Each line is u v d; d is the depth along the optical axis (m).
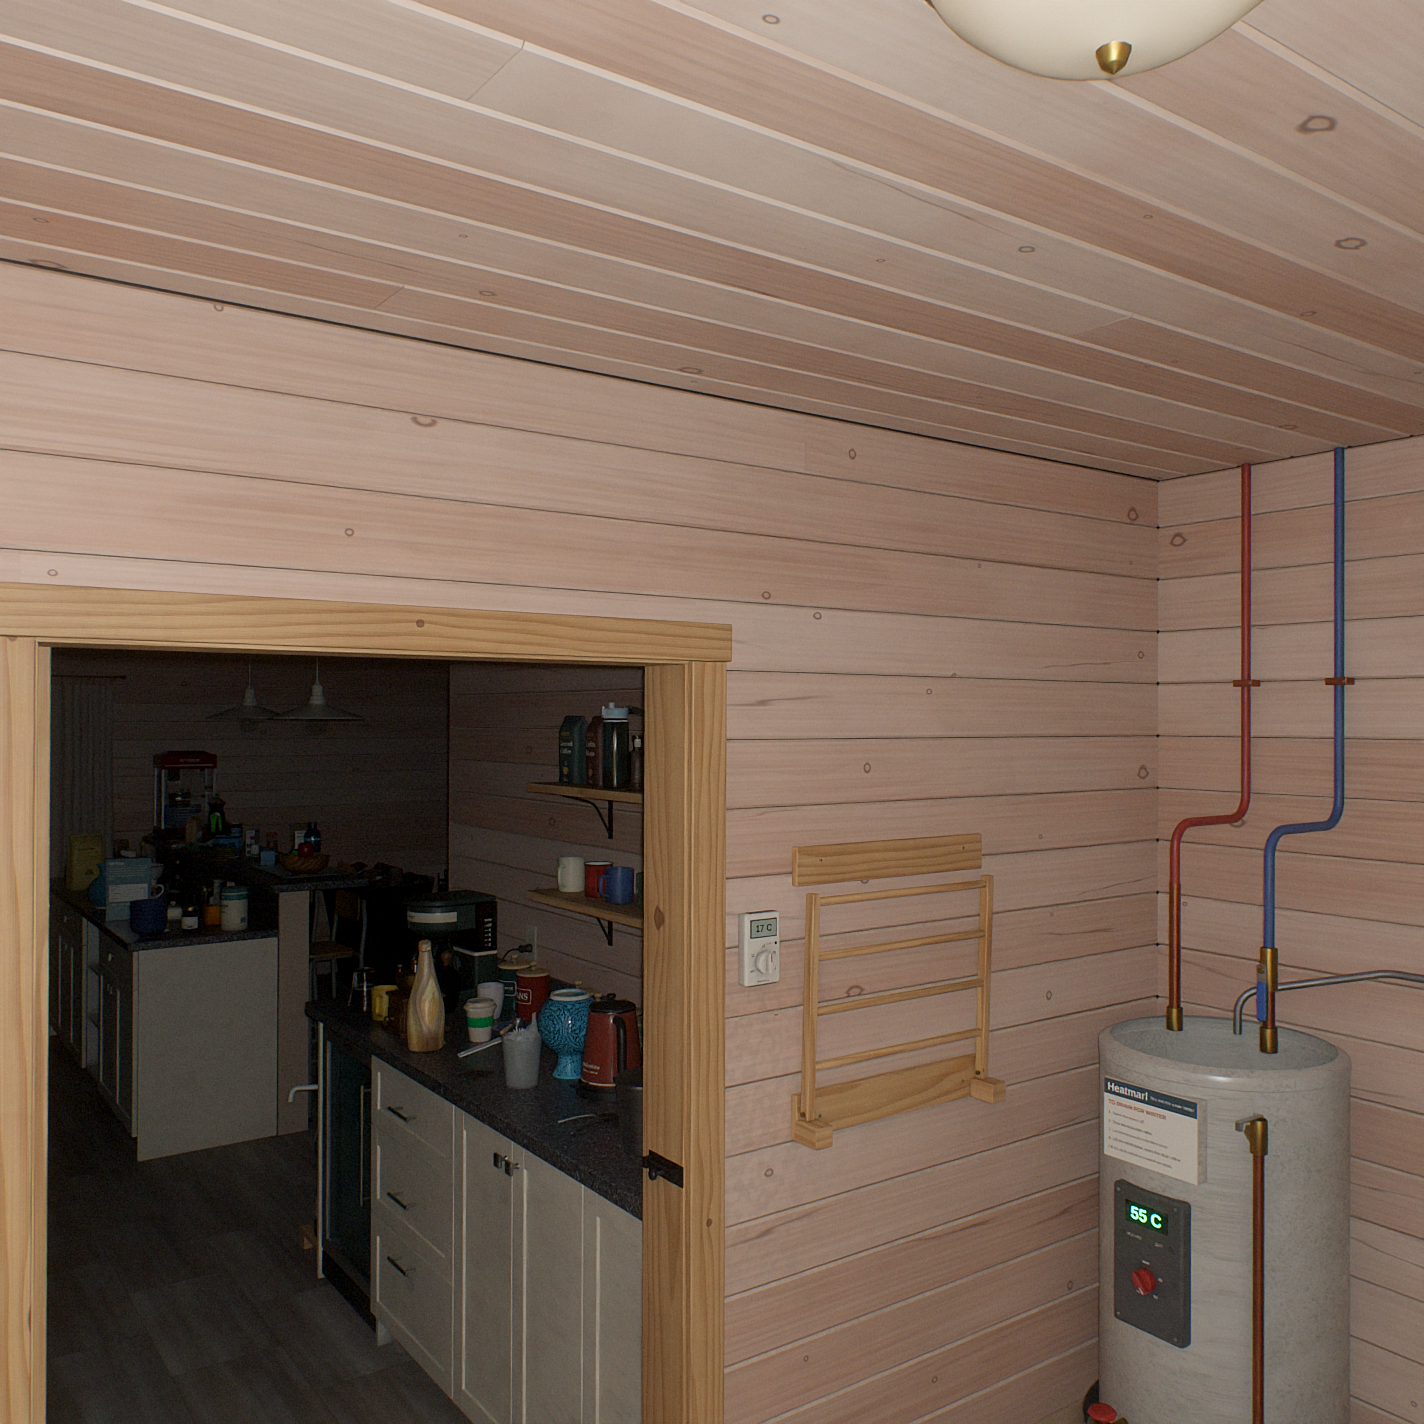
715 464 2.111
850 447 2.292
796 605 2.226
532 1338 2.814
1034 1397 2.587
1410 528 2.393
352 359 1.742
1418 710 2.379
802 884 2.198
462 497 1.840
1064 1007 2.647
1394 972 2.375
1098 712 2.717
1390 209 1.331
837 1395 2.268
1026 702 2.578
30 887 1.493
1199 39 0.829
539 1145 2.737
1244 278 1.540
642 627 2.003
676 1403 2.081
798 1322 2.214
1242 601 2.643
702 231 1.398
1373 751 2.448
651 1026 2.151
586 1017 3.187
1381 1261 2.429
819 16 0.969
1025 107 1.112
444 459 1.822
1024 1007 2.572
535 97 1.097
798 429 2.219
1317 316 1.684
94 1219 4.535
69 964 6.442
